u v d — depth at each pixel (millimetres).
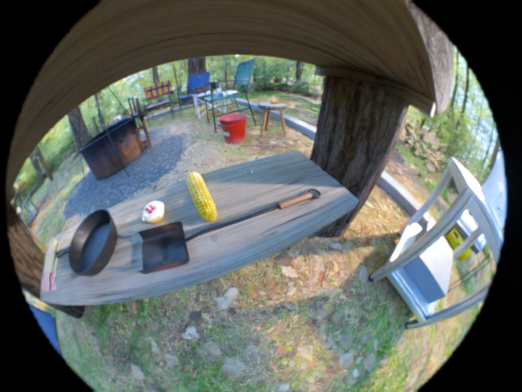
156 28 60
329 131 411
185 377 213
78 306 220
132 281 217
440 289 165
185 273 250
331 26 75
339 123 362
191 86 2579
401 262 328
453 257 230
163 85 2226
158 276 238
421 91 129
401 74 121
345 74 328
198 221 343
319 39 130
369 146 331
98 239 268
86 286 164
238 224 339
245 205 381
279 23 96
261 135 1454
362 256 571
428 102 134
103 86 164
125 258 252
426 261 265
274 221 345
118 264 237
